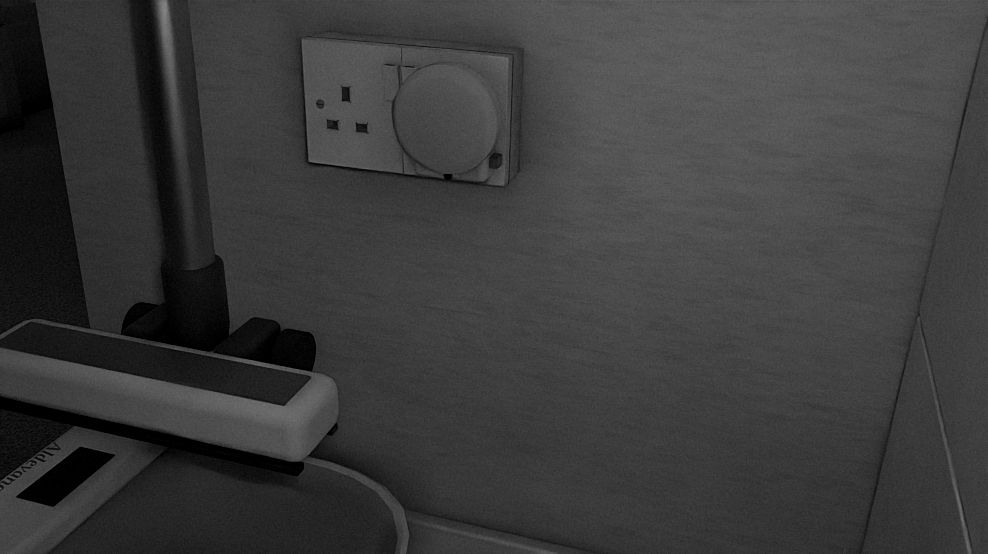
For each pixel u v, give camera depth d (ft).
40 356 2.025
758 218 2.012
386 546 2.395
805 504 2.245
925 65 1.798
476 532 2.552
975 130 1.526
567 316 2.247
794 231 1.999
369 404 2.538
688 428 2.263
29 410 2.069
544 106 2.063
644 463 2.340
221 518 2.710
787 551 2.311
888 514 1.772
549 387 2.340
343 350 2.494
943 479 1.370
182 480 2.694
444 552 2.599
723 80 1.924
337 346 2.495
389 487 2.630
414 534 2.608
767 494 2.266
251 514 2.682
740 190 2.001
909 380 1.770
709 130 1.972
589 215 2.129
